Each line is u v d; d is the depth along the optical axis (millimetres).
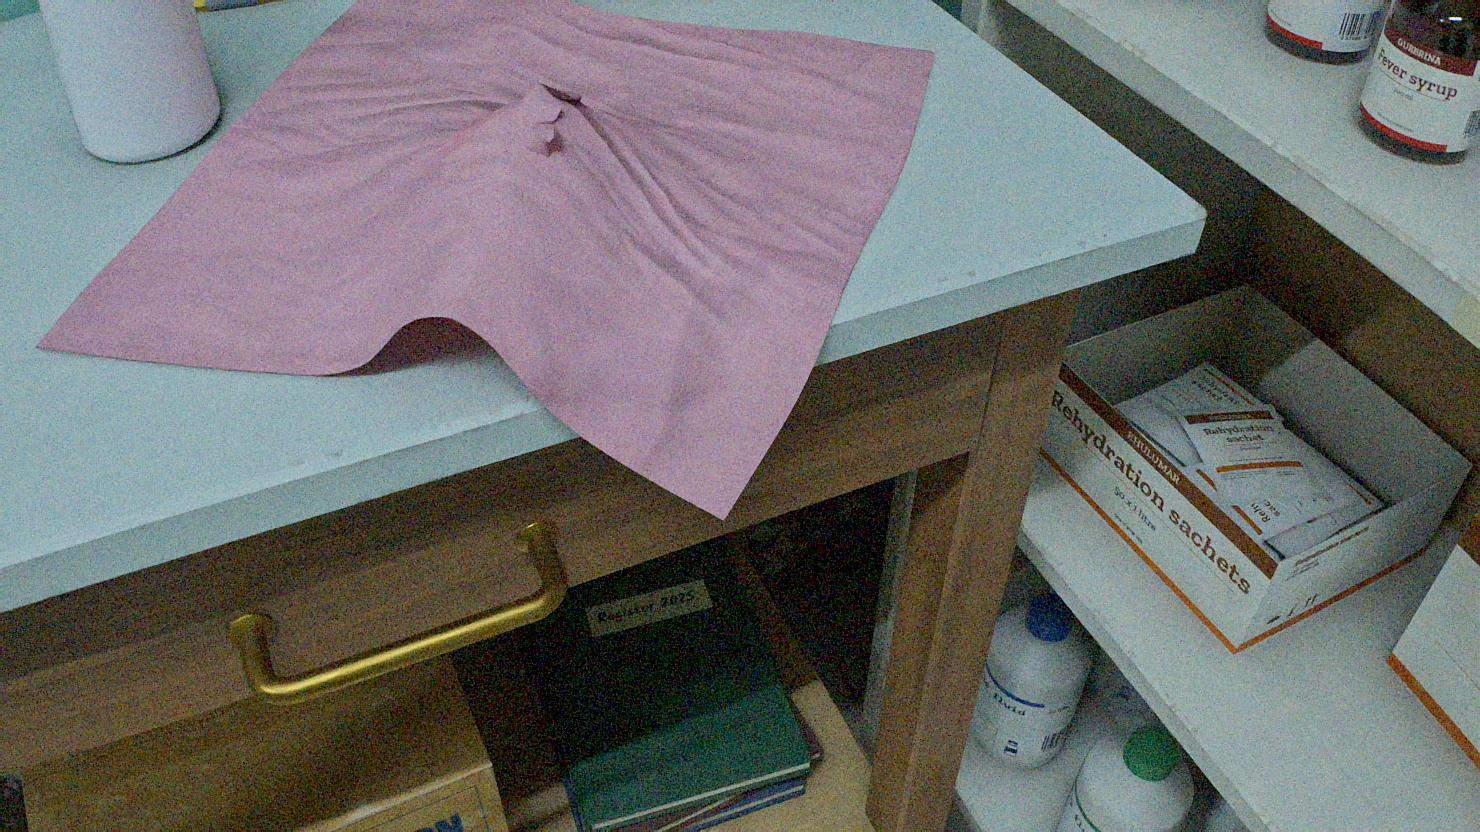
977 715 1014
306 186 490
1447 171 485
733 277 438
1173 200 498
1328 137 501
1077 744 1036
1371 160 488
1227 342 869
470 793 743
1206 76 538
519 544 470
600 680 920
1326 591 715
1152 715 1005
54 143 522
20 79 570
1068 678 932
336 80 560
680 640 948
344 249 449
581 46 589
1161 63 546
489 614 440
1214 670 699
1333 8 531
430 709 761
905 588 710
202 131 514
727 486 431
